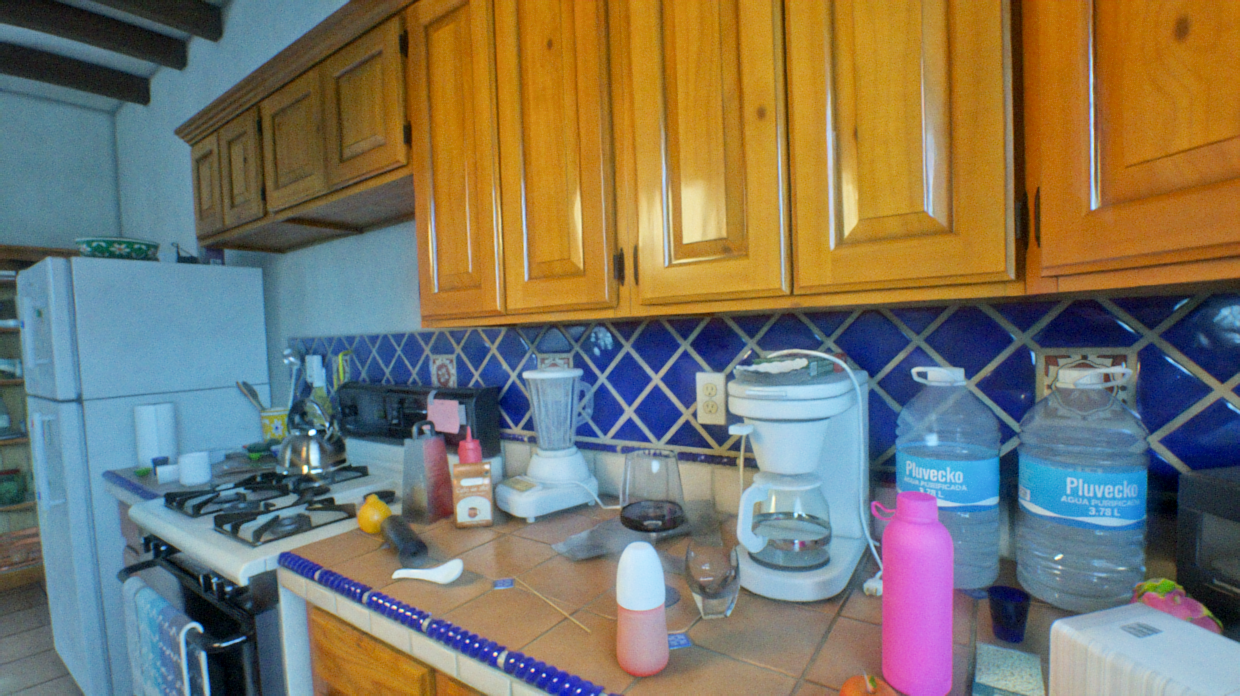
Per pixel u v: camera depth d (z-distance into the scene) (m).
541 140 1.030
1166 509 0.795
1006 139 0.629
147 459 1.860
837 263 0.742
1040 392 0.882
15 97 3.256
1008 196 0.633
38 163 3.361
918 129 0.677
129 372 1.991
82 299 1.883
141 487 1.609
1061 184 0.569
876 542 0.979
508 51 1.064
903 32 0.678
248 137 1.740
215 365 2.220
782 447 0.829
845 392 0.839
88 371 1.896
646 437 1.327
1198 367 0.772
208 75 2.708
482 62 1.107
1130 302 0.809
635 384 1.334
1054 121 0.572
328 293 2.149
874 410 1.029
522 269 1.078
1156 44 0.473
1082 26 0.538
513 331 1.559
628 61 0.934
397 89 1.280
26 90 3.247
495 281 1.122
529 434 1.553
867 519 0.993
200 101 2.784
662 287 0.900
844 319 1.050
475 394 1.523
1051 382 0.872
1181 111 0.458
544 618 0.797
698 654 0.693
